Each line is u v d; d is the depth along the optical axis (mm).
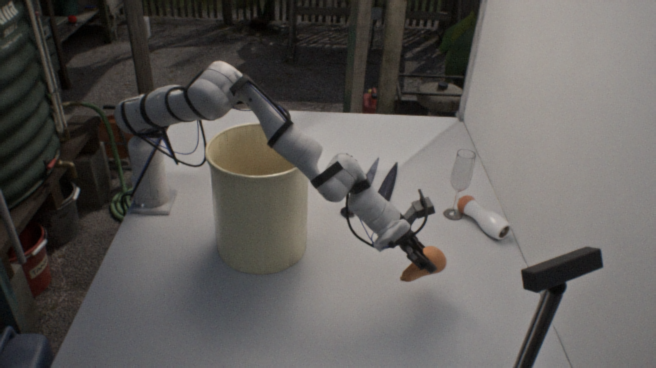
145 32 2869
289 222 1319
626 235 991
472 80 2023
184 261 1409
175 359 1157
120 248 1440
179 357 1161
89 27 5503
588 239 1130
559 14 1304
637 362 940
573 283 1187
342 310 1291
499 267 1436
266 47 5203
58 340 2268
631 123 988
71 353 1157
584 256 721
